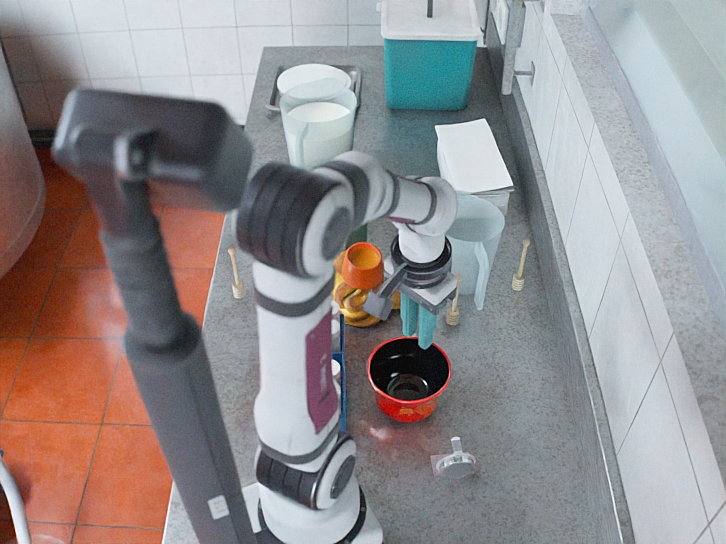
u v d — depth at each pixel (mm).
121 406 2209
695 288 818
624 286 934
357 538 787
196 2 2578
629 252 915
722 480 646
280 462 701
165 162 387
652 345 835
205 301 2513
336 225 514
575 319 1120
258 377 1171
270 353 589
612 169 979
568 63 1189
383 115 1687
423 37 1554
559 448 1075
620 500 905
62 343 2381
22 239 2314
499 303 1280
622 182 954
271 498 743
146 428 2154
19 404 2207
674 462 760
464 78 1632
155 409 496
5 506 1961
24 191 2304
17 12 2583
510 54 1416
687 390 733
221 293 1299
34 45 2684
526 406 1129
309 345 580
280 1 2579
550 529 985
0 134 2127
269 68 1842
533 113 1461
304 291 540
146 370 463
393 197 625
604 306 1017
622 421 932
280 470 701
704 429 690
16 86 2793
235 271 1252
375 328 1241
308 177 511
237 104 2886
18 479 2023
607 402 996
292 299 542
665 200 928
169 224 2791
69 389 2251
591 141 1073
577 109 1144
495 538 977
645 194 937
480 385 1158
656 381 820
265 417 635
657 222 898
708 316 788
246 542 667
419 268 837
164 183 396
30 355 2344
